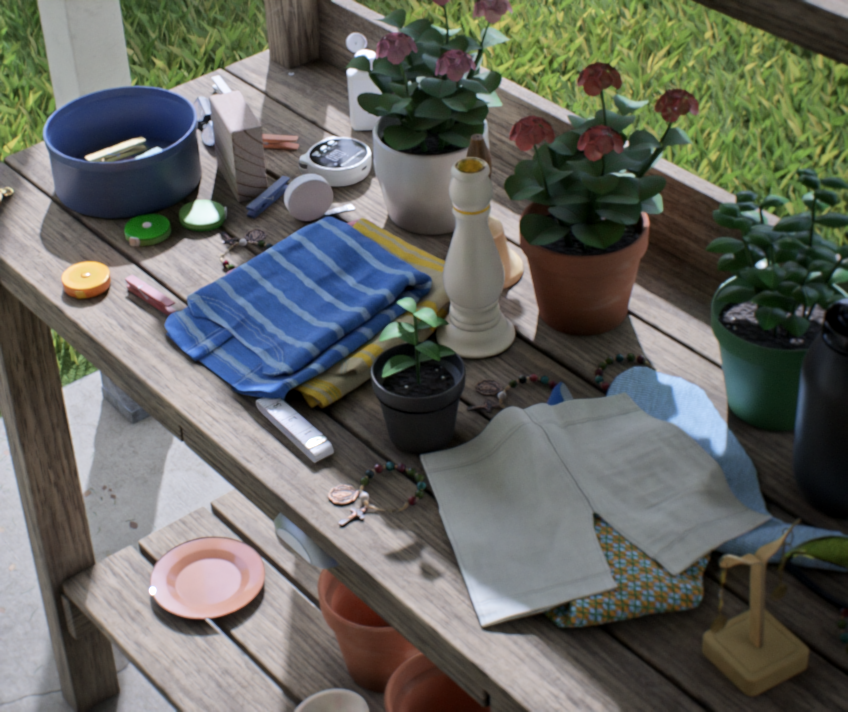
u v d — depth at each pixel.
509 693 1.400
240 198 2.017
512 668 1.420
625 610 1.440
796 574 1.467
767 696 1.376
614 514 1.537
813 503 1.528
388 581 1.509
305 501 1.600
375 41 2.176
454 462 1.622
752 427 1.636
